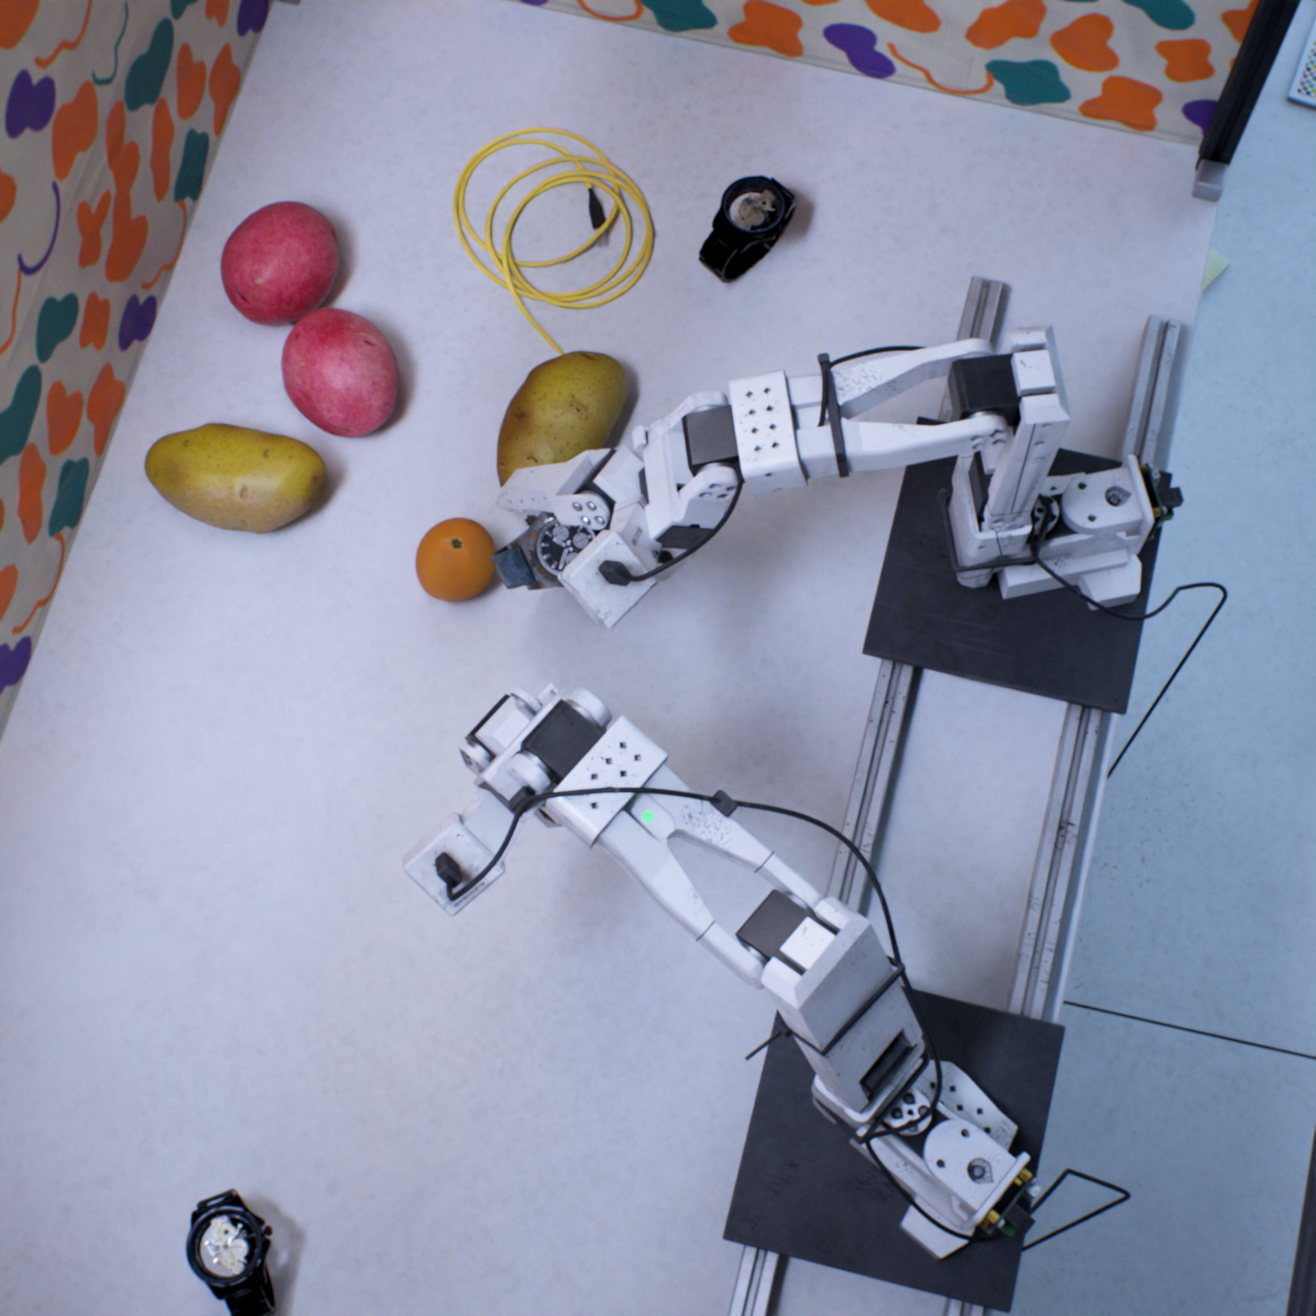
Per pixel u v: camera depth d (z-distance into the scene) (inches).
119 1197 47.72
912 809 50.54
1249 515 85.86
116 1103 48.38
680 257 55.28
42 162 45.95
